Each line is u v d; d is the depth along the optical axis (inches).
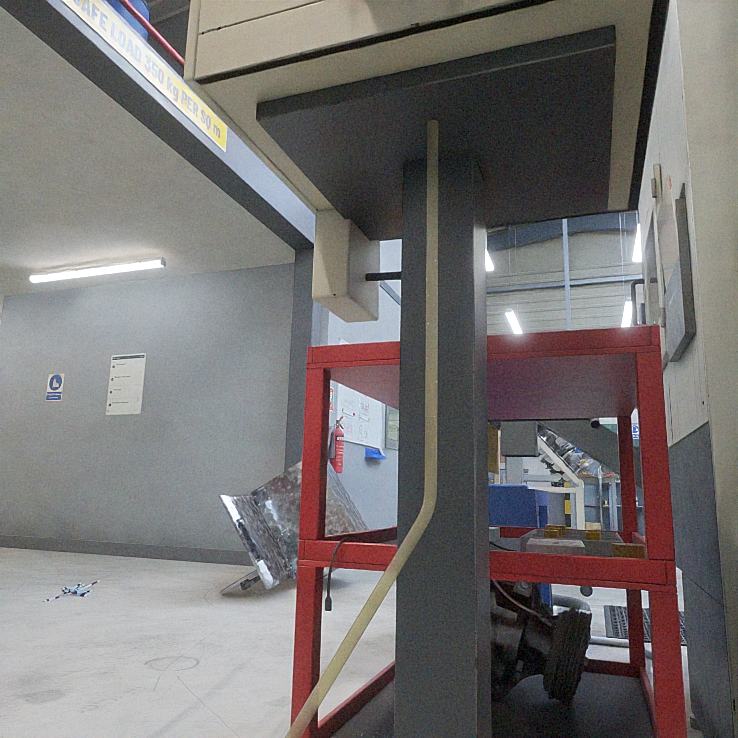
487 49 21.25
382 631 111.34
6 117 135.18
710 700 57.44
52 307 253.73
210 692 75.66
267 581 134.33
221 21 23.30
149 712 68.43
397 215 32.39
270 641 101.85
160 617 118.26
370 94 22.70
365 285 34.73
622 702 52.00
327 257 32.97
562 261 483.08
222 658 90.92
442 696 22.35
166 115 131.60
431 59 21.82
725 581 49.20
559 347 37.50
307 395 42.84
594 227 468.82
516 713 48.70
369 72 22.58
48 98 128.12
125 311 239.69
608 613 132.20
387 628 113.91
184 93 135.44
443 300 25.20
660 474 34.28
